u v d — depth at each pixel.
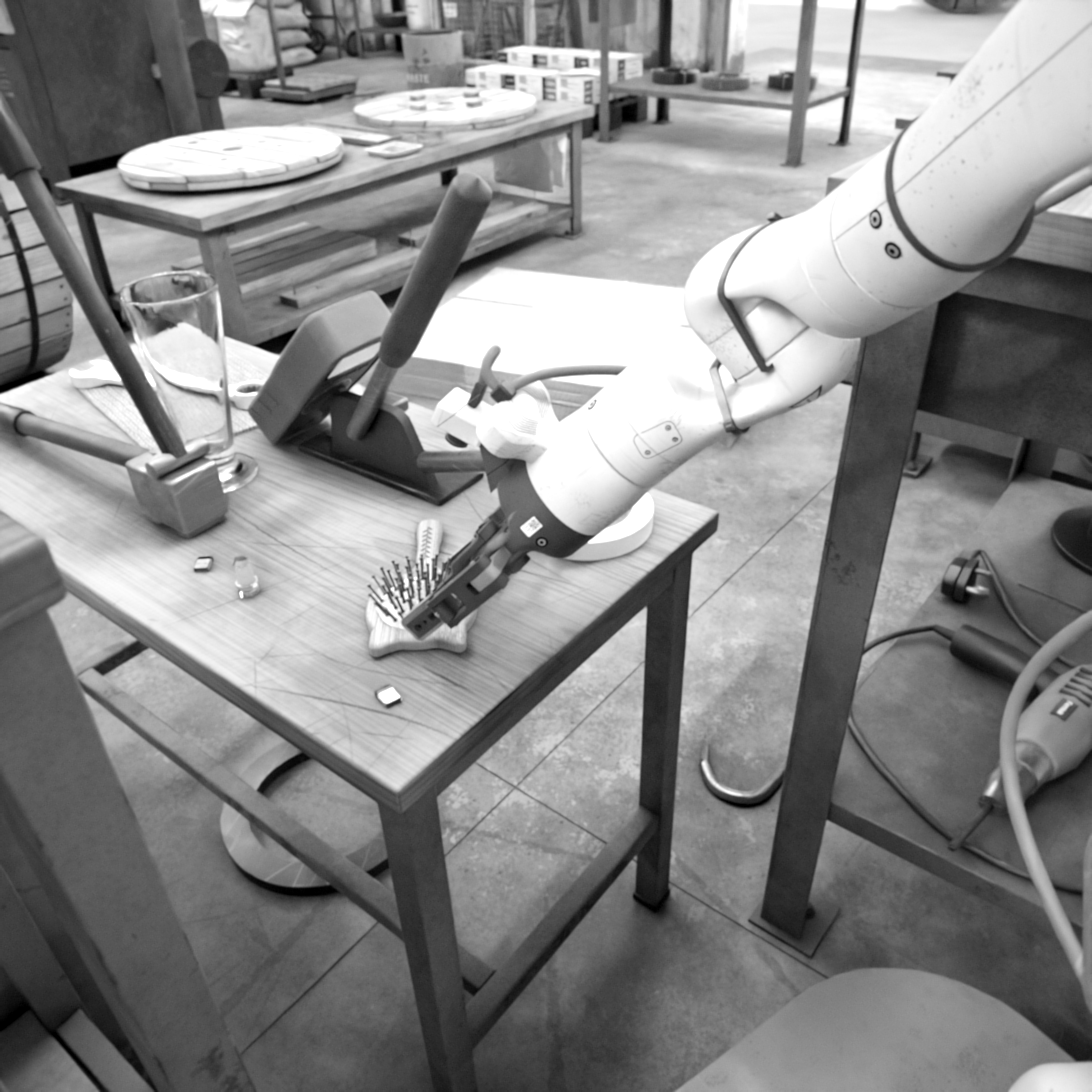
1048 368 0.667
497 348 0.603
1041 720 0.941
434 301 0.726
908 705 1.058
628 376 0.571
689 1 5.923
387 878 1.179
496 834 1.227
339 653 0.689
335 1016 1.035
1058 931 0.401
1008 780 0.435
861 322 0.449
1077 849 0.892
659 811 1.025
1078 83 0.279
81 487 0.902
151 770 1.341
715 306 0.516
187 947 0.372
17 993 0.777
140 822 1.265
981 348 0.691
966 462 1.962
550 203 3.341
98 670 1.275
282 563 0.786
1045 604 1.195
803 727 0.919
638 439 0.566
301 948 1.105
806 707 0.903
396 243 3.017
